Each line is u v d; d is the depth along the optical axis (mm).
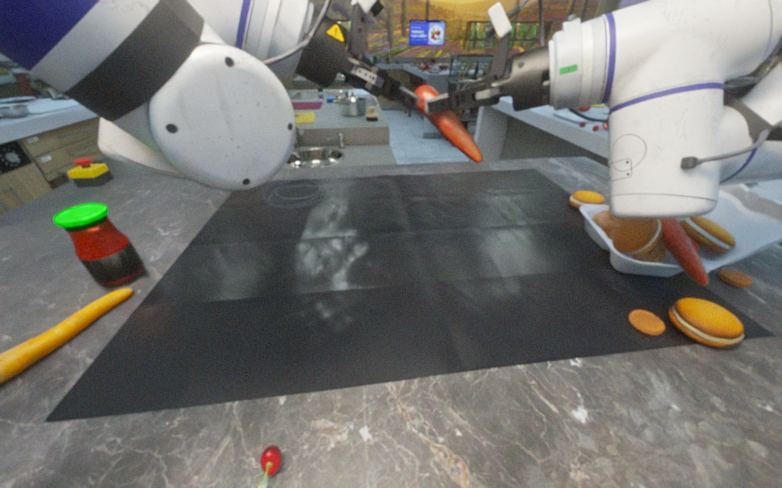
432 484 304
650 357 428
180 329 468
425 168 1076
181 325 475
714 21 288
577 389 388
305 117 1820
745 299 525
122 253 527
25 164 1693
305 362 420
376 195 879
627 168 348
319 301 519
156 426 350
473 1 6084
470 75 4291
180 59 172
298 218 766
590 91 357
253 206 821
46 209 808
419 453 327
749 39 285
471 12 6186
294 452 328
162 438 339
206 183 211
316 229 719
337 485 304
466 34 6314
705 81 300
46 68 157
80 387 389
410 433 344
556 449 331
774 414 362
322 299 523
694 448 332
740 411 365
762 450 330
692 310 452
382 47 6361
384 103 6632
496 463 320
